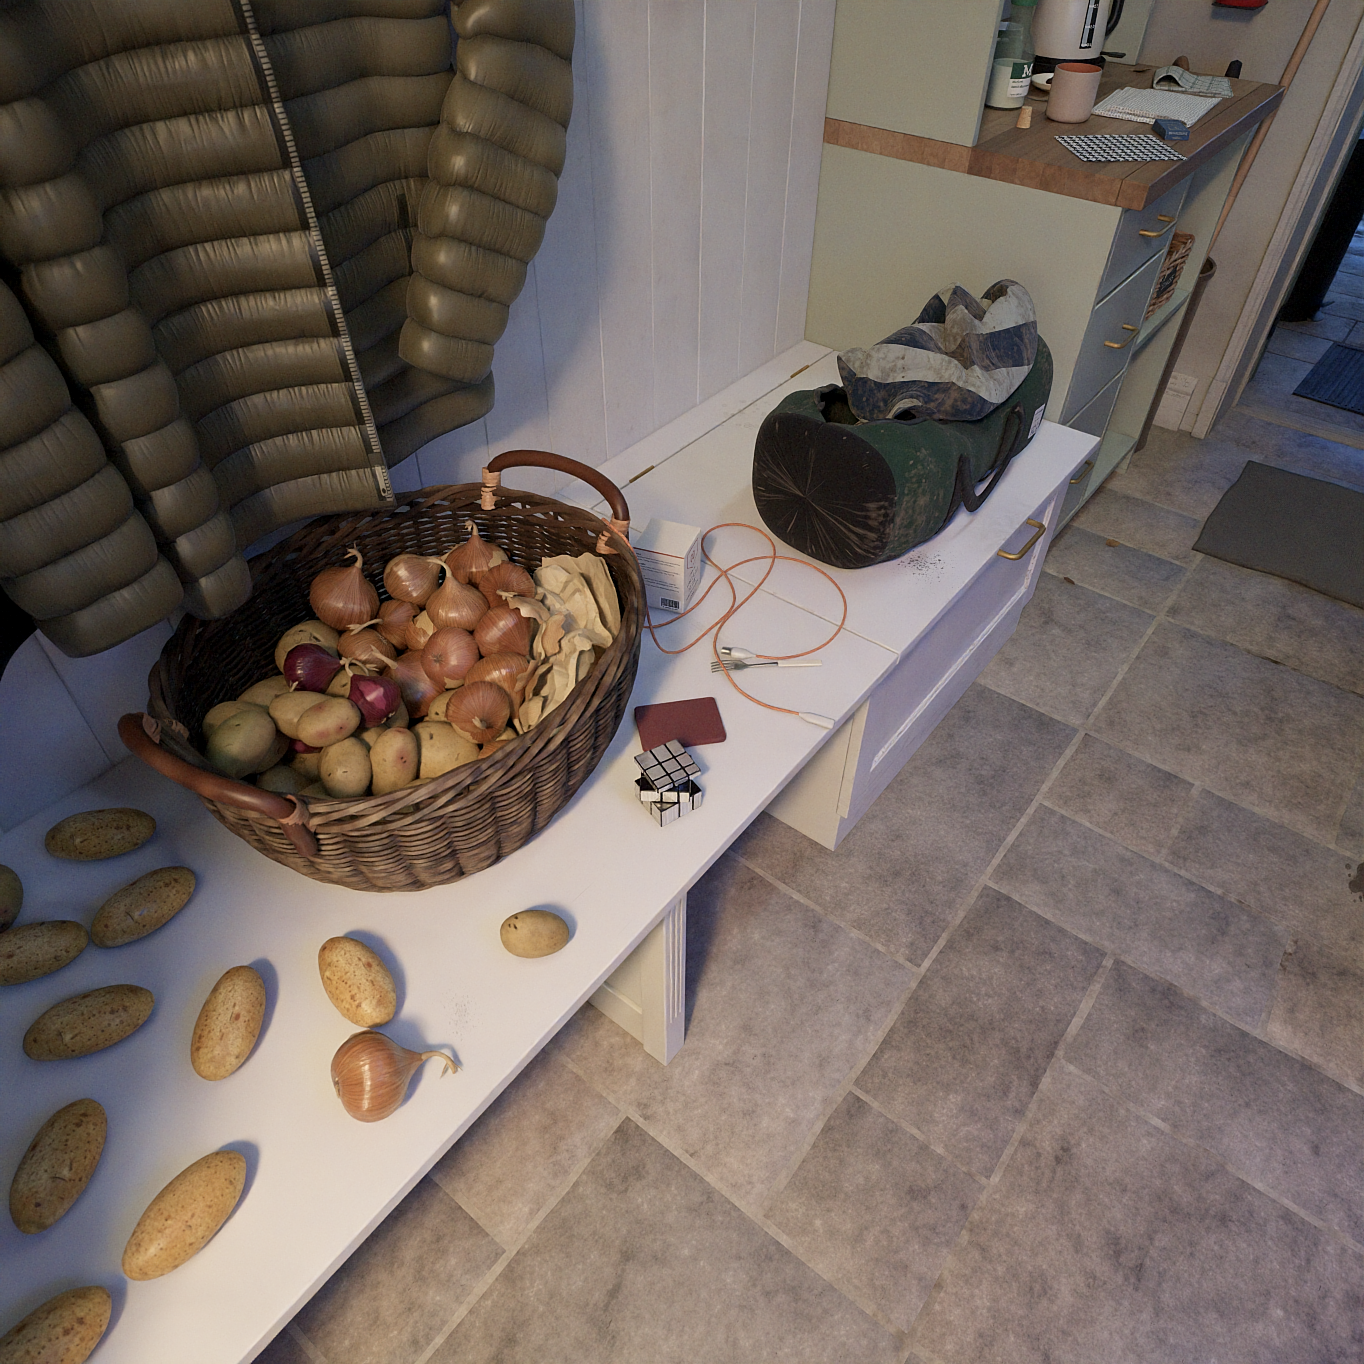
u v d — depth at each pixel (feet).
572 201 4.478
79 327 2.531
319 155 3.116
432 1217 4.133
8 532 2.532
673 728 3.980
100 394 2.642
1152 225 5.691
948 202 5.605
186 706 3.334
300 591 3.850
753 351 6.269
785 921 5.201
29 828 3.619
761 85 5.188
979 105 5.226
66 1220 2.660
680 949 4.033
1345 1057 4.689
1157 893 5.355
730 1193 4.217
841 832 5.490
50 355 2.565
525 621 3.666
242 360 3.154
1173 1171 4.302
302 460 3.439
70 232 2.395
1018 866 5.475
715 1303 3.916
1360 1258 4.060
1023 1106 4.501
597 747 3.448
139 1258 2.465
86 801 3.714
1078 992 4.920
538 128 3.537
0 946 3.088
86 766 3.747
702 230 5.319
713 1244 4.071
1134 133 5.609
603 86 4.326
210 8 2.559
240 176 2.829
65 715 3.588
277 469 3.427
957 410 4.640
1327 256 10.380
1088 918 5.235
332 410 3.342
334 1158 2.785
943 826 5.674
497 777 2.925
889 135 5.606
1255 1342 3.840
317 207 3.164
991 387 4.629
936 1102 4.510
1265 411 9.305
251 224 2.909
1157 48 7.620
